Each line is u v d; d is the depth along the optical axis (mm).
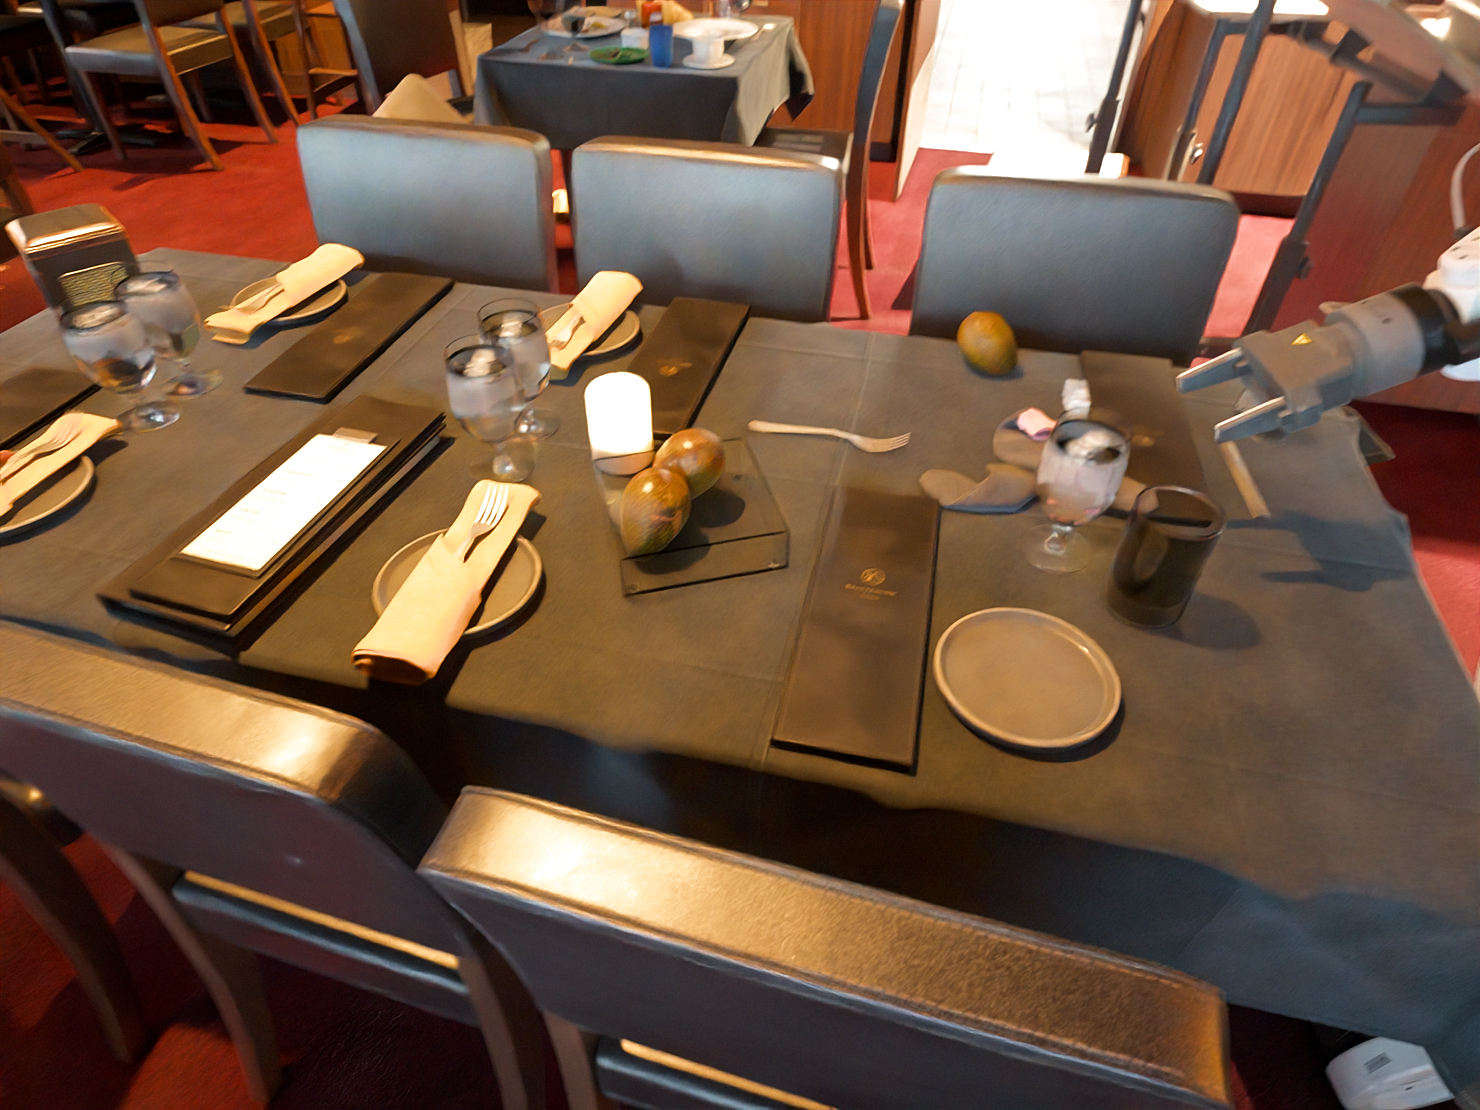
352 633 869
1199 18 3561
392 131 1494
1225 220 1289
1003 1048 433
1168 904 750
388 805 592
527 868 492
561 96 2574
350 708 855
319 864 683
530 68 2539
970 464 1088
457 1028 1302
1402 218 2168
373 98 2962
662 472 923
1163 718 798
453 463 1082
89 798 749
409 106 1944
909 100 3525
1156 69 3973
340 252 1442
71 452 1044
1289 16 1901
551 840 503
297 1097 1233
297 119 4482
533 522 999
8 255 2384
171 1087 1241
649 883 484
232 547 895
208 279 1463
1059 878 764
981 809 731
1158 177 3819
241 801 575
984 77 5371
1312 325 858
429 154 1494
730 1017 562
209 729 560
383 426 1068
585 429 1140
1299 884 686
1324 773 755
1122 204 1306
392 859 626
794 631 875
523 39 2757
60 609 890
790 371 1253
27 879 1042
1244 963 785
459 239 1557
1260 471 1082
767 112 2875
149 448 1101
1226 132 1575
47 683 585
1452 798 738
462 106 3160
